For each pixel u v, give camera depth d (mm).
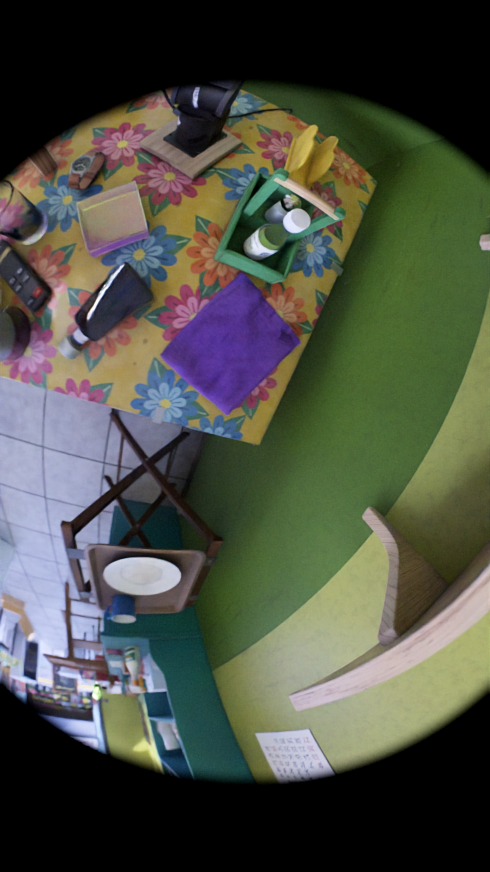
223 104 99
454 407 266
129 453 1212
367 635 269
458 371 263
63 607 1622
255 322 416
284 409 674
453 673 122
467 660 118
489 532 179
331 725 203
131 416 1129
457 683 106
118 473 1070
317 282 417
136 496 1347
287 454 611
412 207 328
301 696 126
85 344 329
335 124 310
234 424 504
